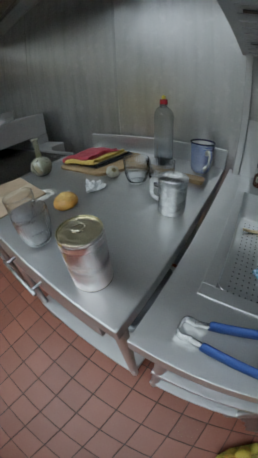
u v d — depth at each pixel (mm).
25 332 1009
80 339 1006
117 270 341
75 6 579
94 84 858
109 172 645
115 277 328
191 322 243
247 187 591
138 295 297
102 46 700
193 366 200
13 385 703
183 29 498
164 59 621
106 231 432
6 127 918
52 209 519
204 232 415
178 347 224
